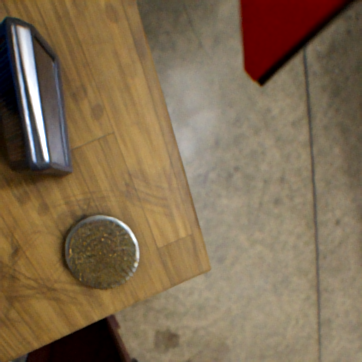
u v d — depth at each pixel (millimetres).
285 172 1156
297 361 1788
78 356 974
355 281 1572
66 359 988
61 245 260
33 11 176
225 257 1287
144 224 270
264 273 1386
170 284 310
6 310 277
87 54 196
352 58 990
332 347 1811
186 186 262
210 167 1074
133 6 188
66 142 210
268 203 1208
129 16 190
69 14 182
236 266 1326
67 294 286
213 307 1410
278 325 1587
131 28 194
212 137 1021
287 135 1082
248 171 1117
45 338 304
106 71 204
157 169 249
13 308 278
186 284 1306
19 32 144
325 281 1514
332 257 1444
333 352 1839
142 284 302
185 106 949
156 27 818
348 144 1160
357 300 1653
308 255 1399
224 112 988
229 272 1333
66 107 209
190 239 290
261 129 1048
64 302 289
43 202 239
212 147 1039
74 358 973
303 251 1379
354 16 918
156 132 234
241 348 1602
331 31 929
